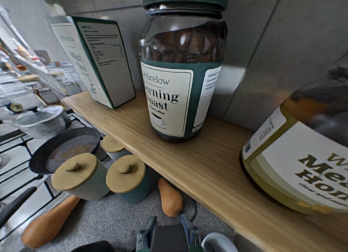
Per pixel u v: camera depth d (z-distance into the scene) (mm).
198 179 104
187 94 85
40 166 389
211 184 101
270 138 78
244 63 122
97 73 147
